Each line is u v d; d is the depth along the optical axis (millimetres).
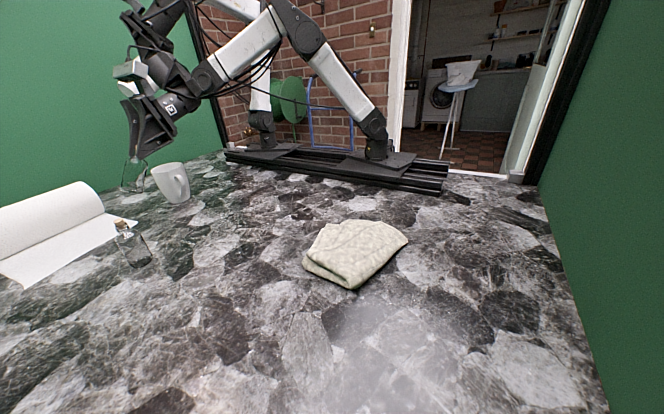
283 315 339
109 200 765
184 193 678
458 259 400
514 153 1894
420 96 4417
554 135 525
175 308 368
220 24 1789
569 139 453
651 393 185
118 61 813
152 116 488
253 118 853
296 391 257
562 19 1304
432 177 593
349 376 265
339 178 721
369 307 337
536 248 405
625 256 244
